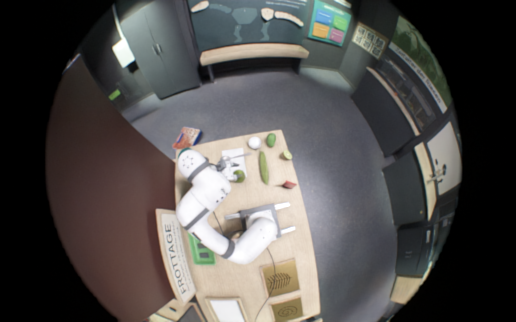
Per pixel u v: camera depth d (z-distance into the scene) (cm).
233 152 76.3
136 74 150.0
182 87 190.0
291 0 88.9
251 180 69.8
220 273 49.7
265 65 226.7
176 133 165.5
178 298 27.3
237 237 58.2
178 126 170.4
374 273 75.6
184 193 66.8
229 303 39.8
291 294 43.1
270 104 182.5
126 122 34.8
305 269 49.5
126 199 30.9
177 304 34.6
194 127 168.2
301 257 52.7
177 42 112.0
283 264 51.4
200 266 50.7
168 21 74.0
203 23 118.0
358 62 164.5
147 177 47.1
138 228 32.3
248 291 45.2
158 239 41.7
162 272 33.0
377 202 120.8
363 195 126.9
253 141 72.7
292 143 156.2
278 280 47.4
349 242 105.6
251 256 30.1
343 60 204.6
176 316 28.2
